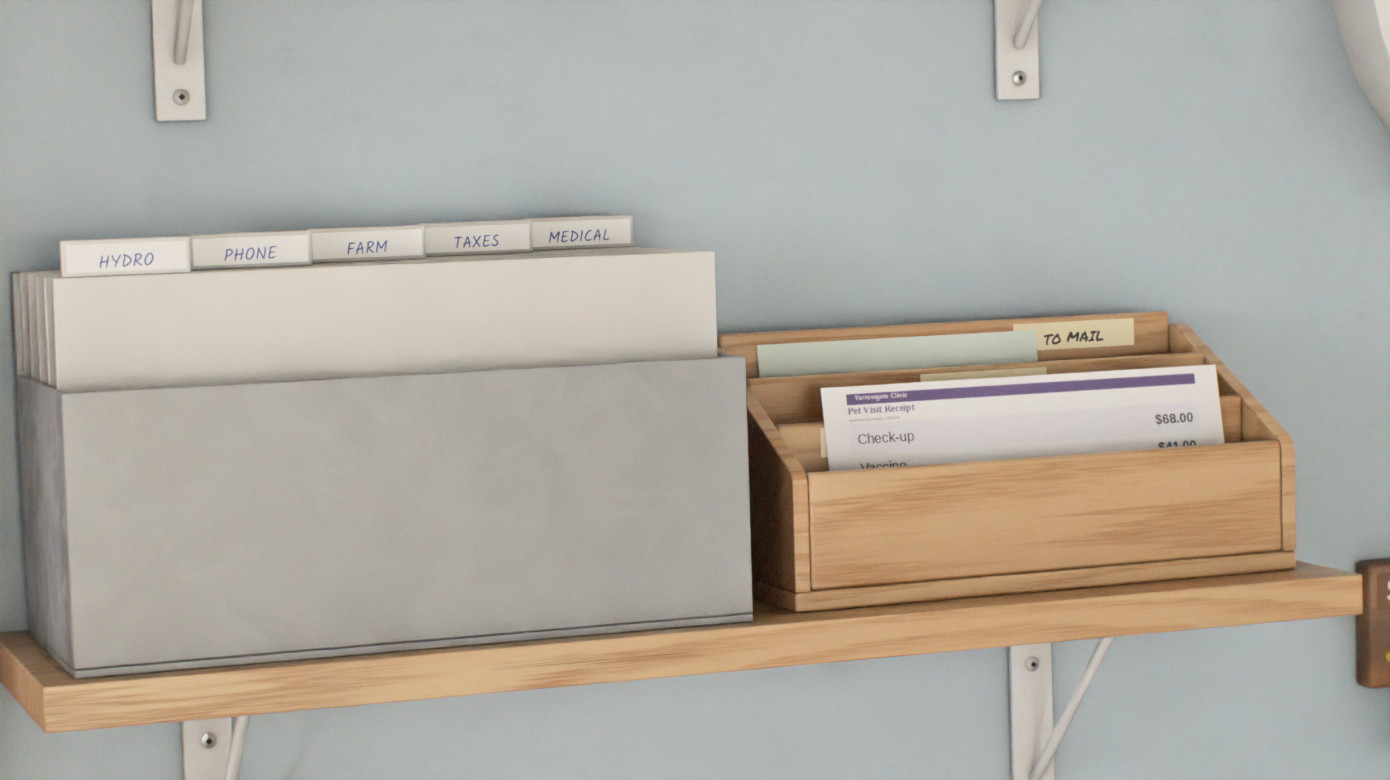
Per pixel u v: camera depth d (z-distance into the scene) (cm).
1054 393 153.3
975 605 146.0
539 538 139.2
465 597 138.2
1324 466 171.0
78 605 132.4
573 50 154.9
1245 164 168.2
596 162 155.7
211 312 136.5
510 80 153.9
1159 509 151.6
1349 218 170.6
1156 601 148.7
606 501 140.2
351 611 136.5
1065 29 164.1
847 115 160.1
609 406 140.0
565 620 139.9
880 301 161.4
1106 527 150.7
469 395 137.7
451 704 154.8
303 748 152.4
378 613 136.9
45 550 138.7
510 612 139.0
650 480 140.9
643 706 158.3
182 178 148.7
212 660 134.5
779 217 159.2
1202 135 167.2
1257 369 169.2
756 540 149.2
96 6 146.8
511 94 154.0
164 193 148.4
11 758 147.5
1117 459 150.7
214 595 134.4
